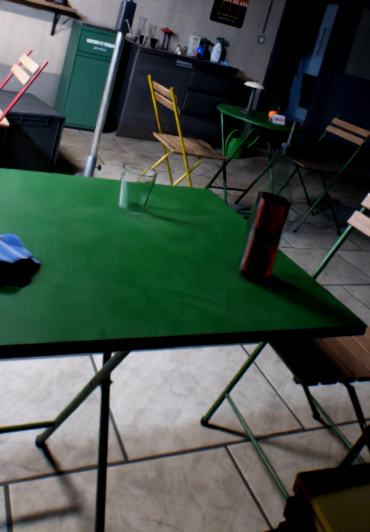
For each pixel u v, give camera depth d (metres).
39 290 0.689
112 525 1.100
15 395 1.385
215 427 1.455
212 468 1.314
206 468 1.310
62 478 1.179
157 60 4.574
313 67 7.465
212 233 1.052
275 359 1.859
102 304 0.694
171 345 0.667
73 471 1.205
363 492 0.696
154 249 0.906
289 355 1.109
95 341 0.616
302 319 0.794
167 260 0.876
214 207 1.219
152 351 1.721
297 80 7.751
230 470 1.323
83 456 1.251
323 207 4.070
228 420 1.495
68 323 0.634
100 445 0.959
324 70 6.157
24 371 1.481
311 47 7.583
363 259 3.129
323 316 0.822
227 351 1.830
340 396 1.742
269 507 1.242
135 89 4.553
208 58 5.330
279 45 8.489
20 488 1.129
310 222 3.599
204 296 0.787
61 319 0.638
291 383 1.744
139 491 1.197
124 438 1.335
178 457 1.321
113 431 1.350
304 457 1.430
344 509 0.661
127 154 4.139
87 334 0.622
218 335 0.698
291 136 0.868
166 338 0.661
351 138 3.417
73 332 0.619
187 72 4.731
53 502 1.117
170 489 1.223
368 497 0.690
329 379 1.060
